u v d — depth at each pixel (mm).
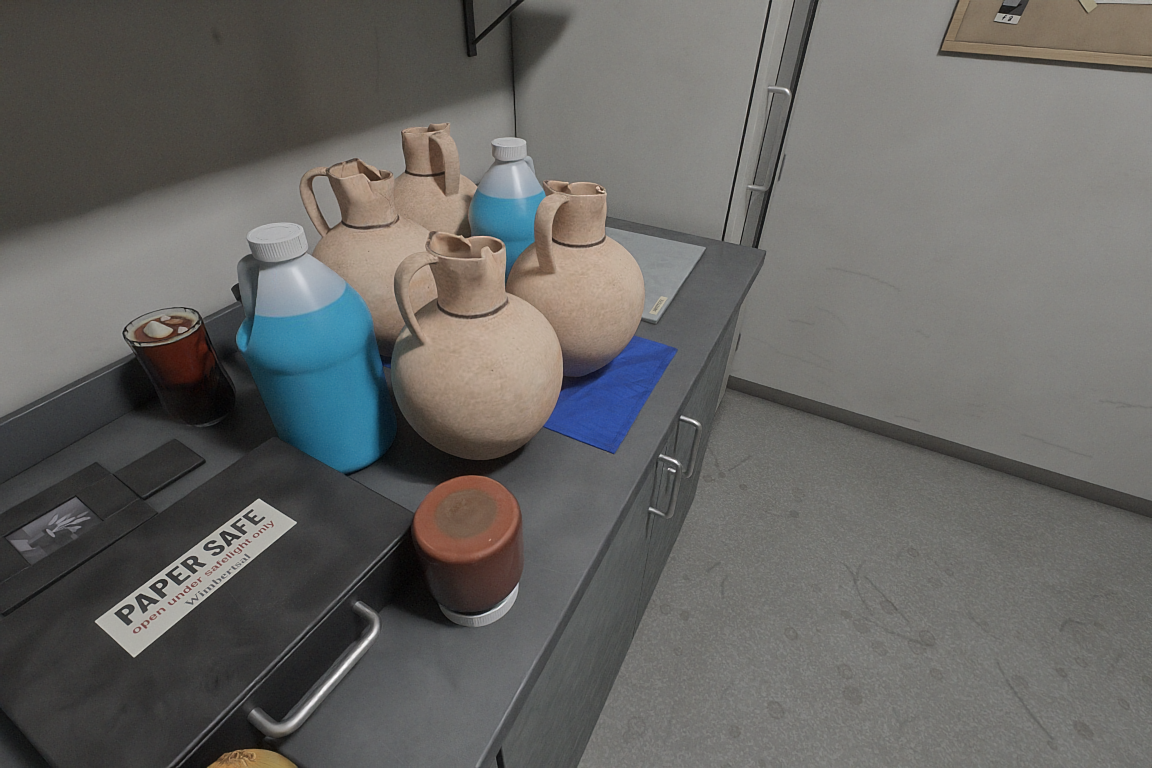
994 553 1526
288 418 526
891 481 1727
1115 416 1535
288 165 762
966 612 1385
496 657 442
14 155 513
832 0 1319
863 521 1601
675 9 952
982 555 1520
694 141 1058
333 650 423
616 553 724
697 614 1362
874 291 1644
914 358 1700
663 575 1445
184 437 627
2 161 507
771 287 1783
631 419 669
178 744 332
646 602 1232
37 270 553
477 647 448
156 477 571
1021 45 1208
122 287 625
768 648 1300
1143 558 1527
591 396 701
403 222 670
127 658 370
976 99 1299
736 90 977
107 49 550
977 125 1325
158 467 582
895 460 1800
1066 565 1502
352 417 544
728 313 876
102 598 403
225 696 353
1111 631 1356
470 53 1008
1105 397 1520
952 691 1234
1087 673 1274
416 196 779
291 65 723
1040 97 1248
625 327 643
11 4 482
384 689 421
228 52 650
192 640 381
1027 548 1542
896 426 1851
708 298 913
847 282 1665
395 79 883
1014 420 1665
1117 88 1185
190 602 402
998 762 1127
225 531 451
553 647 473
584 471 602
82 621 389
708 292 929
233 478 496
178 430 635
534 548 523
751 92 972
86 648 375
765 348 1914
